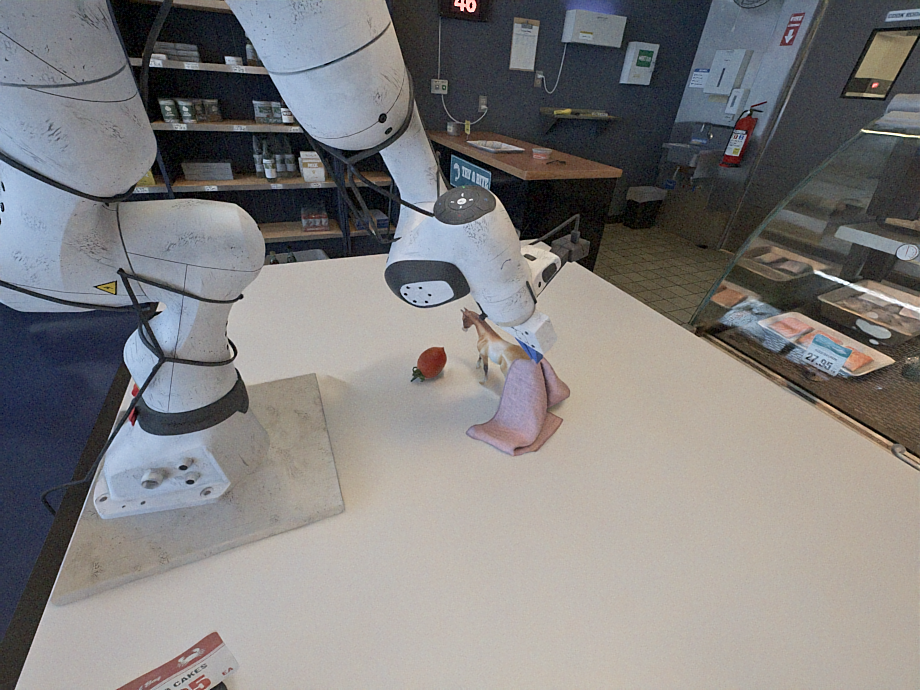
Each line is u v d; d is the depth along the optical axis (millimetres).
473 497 613
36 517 1270
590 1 3157
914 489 680
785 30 3113
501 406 752
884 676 452
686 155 3656
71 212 341
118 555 492
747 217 3648
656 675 440
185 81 2452
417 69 2926
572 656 449
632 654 455
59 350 1981
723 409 823
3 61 260
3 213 348
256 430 619
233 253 449
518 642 457
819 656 465
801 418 815
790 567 552
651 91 3798
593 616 485
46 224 344
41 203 333
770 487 664
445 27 2858
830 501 648
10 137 294
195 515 541
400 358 901
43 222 343
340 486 614
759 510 625
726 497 642
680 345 1024
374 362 882
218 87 2528
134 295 415
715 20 3567
